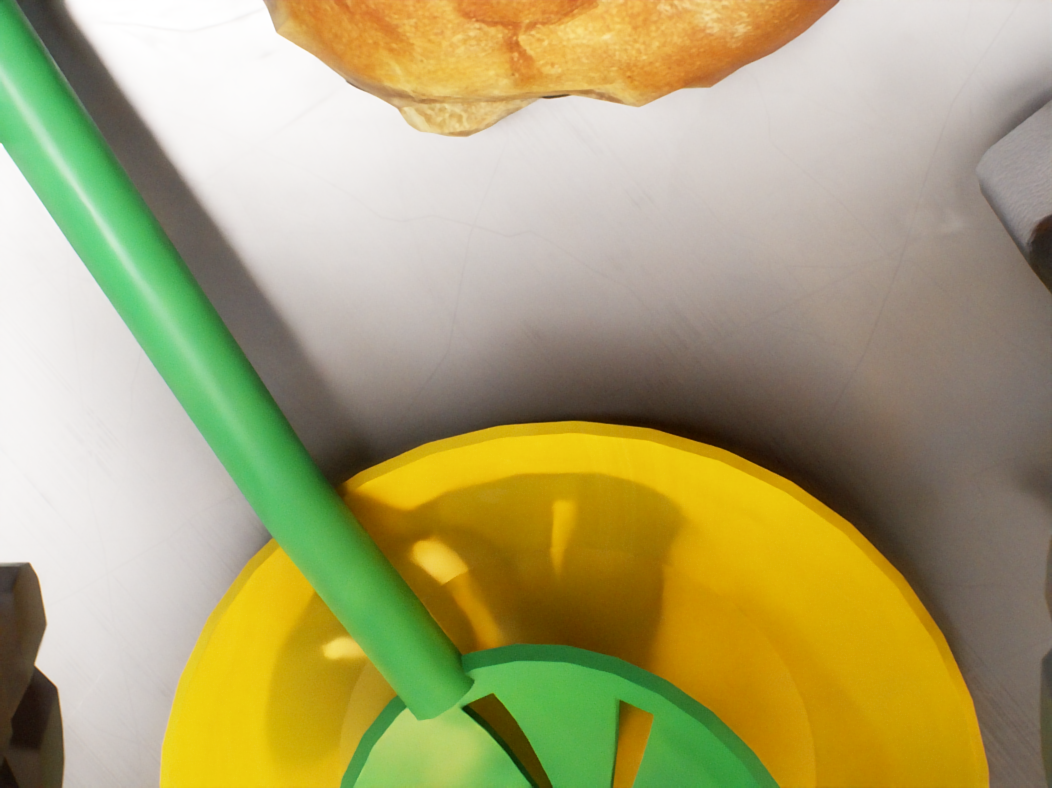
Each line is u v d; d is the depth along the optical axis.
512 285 0.379
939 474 0.382
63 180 0.348
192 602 0.393
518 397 0.382
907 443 0.381
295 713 0.387
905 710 0.375
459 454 0.362
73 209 0.348
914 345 0.377
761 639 0.385
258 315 0.382
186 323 0.350
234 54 0.373
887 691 0.376
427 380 0.383
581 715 0.371
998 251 0.373
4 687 0.145
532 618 0.386
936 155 0.371
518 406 0.383
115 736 0.399
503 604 0.386
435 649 0.362
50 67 0.349
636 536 0.380
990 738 0.391
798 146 0.371
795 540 0.368
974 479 0.382
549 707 0.371
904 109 0.369
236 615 0.370
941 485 0.382
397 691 0.365
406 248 0.378
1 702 0.144
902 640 0.368
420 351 0.382
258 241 0.379
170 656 0.395
